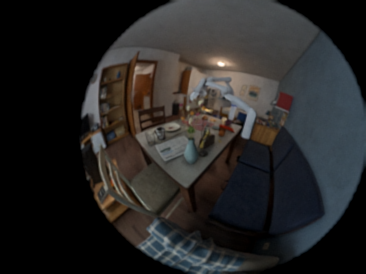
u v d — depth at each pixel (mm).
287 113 1484
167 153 531
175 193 536
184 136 759
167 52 1589
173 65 2114
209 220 486
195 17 391
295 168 545
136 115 2564
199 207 797
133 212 330
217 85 943
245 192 702
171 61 1947
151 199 389
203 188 1059
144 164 1044
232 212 508
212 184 1152
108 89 529
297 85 1112
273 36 642
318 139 460
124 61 561
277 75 2518
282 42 691
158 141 612
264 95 3792
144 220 343
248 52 1587
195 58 2567
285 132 1133
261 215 483
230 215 483
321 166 332
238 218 464
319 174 320
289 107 1370
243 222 432
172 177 395
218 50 1785
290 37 451
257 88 3797
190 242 177
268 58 1553
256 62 2095
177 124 917
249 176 892
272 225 336
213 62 2982
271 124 1954
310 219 124
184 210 705
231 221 440
